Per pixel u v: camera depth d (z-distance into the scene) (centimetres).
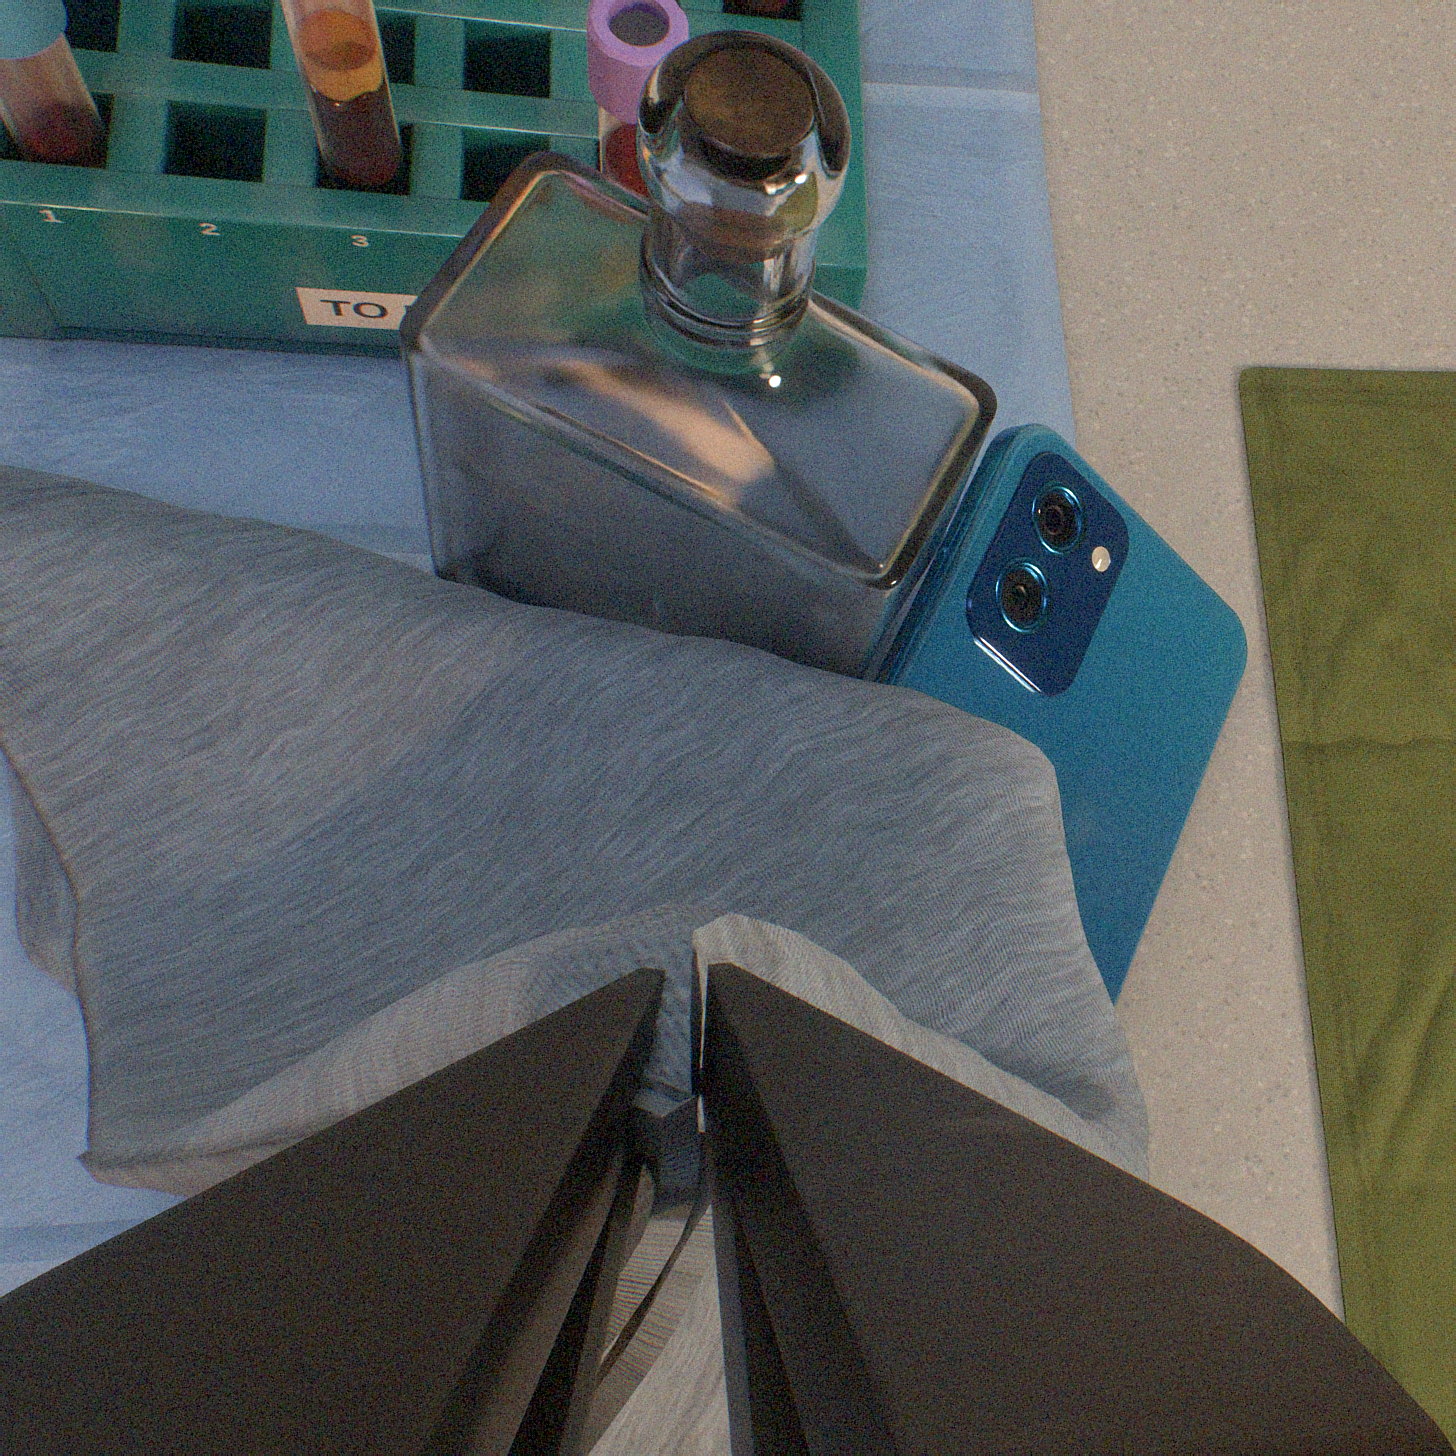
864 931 29.5
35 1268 32.0
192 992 31.6
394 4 36.3
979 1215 9.3
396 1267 8.6
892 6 44.3
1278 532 41.9
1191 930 38.3
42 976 33.5
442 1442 7.5
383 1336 8.0
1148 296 43.4
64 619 33.7
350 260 35.4
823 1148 10.2
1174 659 38.4
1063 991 29.6
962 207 42.8
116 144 34.2
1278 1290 8.6
